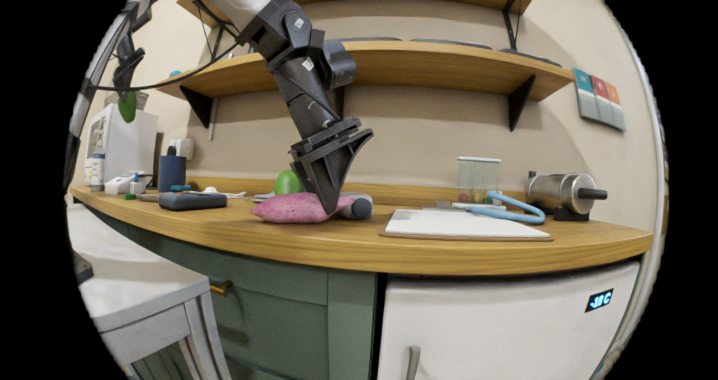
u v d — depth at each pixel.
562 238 0.266
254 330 0.314
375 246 0.258
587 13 0.634
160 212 0.313
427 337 0.273
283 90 0.316
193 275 0.213
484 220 0.405
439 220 0.395
